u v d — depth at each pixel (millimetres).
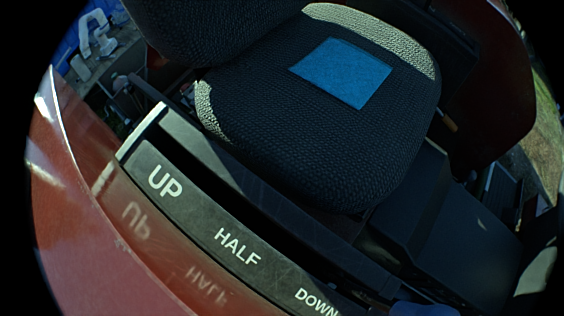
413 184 548
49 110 135
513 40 311
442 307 122
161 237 163
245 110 369
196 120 590
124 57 917
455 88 514
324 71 418
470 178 637
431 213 564
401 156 356
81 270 90
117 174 204
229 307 136
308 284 235
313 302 230
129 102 881
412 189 543
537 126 1752
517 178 1517
